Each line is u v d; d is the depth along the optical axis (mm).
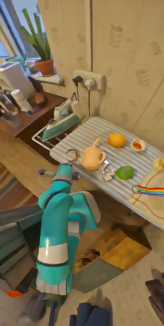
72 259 267
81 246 1165
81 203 665
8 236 314
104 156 401
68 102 417
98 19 107
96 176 470
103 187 458
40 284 161
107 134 507
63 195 259
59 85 516
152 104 334
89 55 241
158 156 462
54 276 164
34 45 252
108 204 1249
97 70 308
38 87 630
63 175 329
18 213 330
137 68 222
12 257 269
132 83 294
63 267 177
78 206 663
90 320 283
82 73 333
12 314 489
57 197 251
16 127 572
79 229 451
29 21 151
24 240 373
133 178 453
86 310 366
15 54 431
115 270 687
